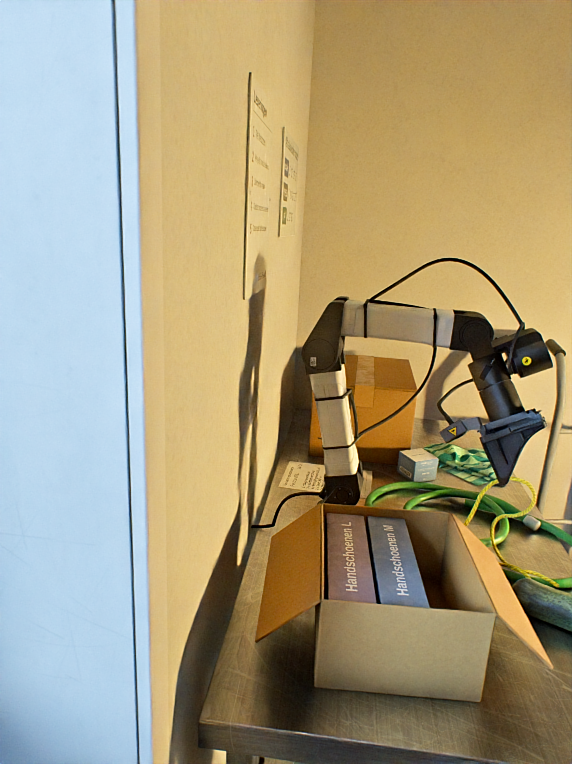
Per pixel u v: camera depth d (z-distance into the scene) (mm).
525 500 1251
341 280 1716
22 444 406
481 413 1780
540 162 1562
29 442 405
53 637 452
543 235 1613
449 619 671
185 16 449
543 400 1745
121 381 383
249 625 817
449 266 1667
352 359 1626
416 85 1545
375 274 1699
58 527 422
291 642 788
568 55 1483
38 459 408
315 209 1667
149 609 437
